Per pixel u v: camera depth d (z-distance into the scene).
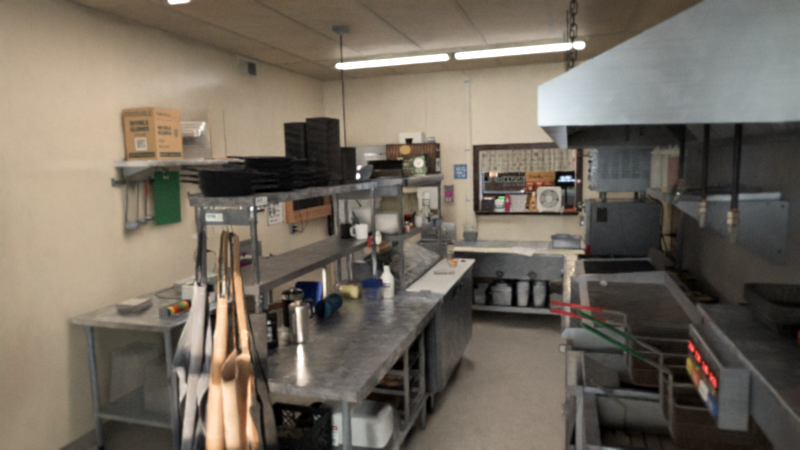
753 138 2.655
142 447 3.463
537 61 5.764
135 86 3.798
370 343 2.722
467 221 6.367
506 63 5.836
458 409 3.874
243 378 2.249
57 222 3.230
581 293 3.469
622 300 3.202
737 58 1.071
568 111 1.182
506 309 5.767
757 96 1.069
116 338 3.667
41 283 3.137
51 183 3.189
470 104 6.159
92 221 3.469
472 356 4.909
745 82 1.072
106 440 3.564
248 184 2.325
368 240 3.438
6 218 2.936
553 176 8.306
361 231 3.503
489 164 6.185
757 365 0.849
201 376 2.251
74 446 3.356
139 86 3.833
